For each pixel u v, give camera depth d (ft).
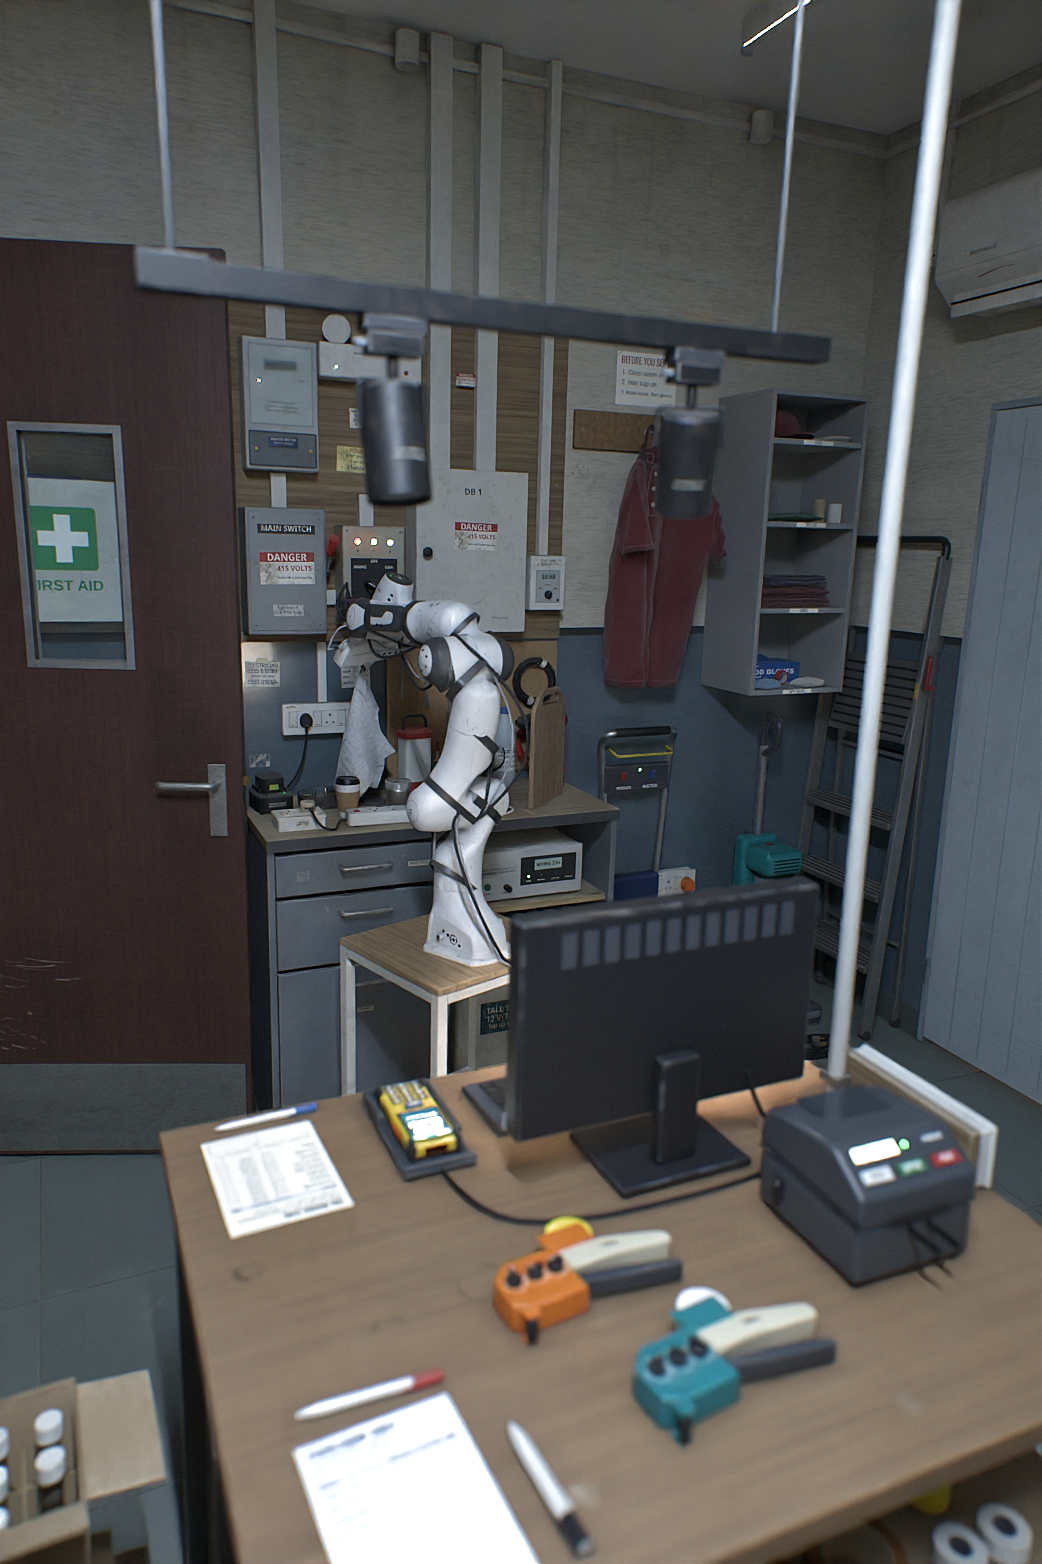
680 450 4.424
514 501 9.947
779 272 4.514
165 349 7.692
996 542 10.203
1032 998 10.178
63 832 8.444
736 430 10.759
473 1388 3.428
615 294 10.315
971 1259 4.114
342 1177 4.509
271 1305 3.769
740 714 11.956
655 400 10.711
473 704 7.394
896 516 4.470
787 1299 3.863
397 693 10.202
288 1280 3.893
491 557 9.970
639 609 10.530
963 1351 3.652
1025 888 10.159
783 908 4.658
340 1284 3.877
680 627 10.785
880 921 11.236
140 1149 9.061
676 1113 4.548
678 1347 3.418
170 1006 8.794
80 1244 7.976
